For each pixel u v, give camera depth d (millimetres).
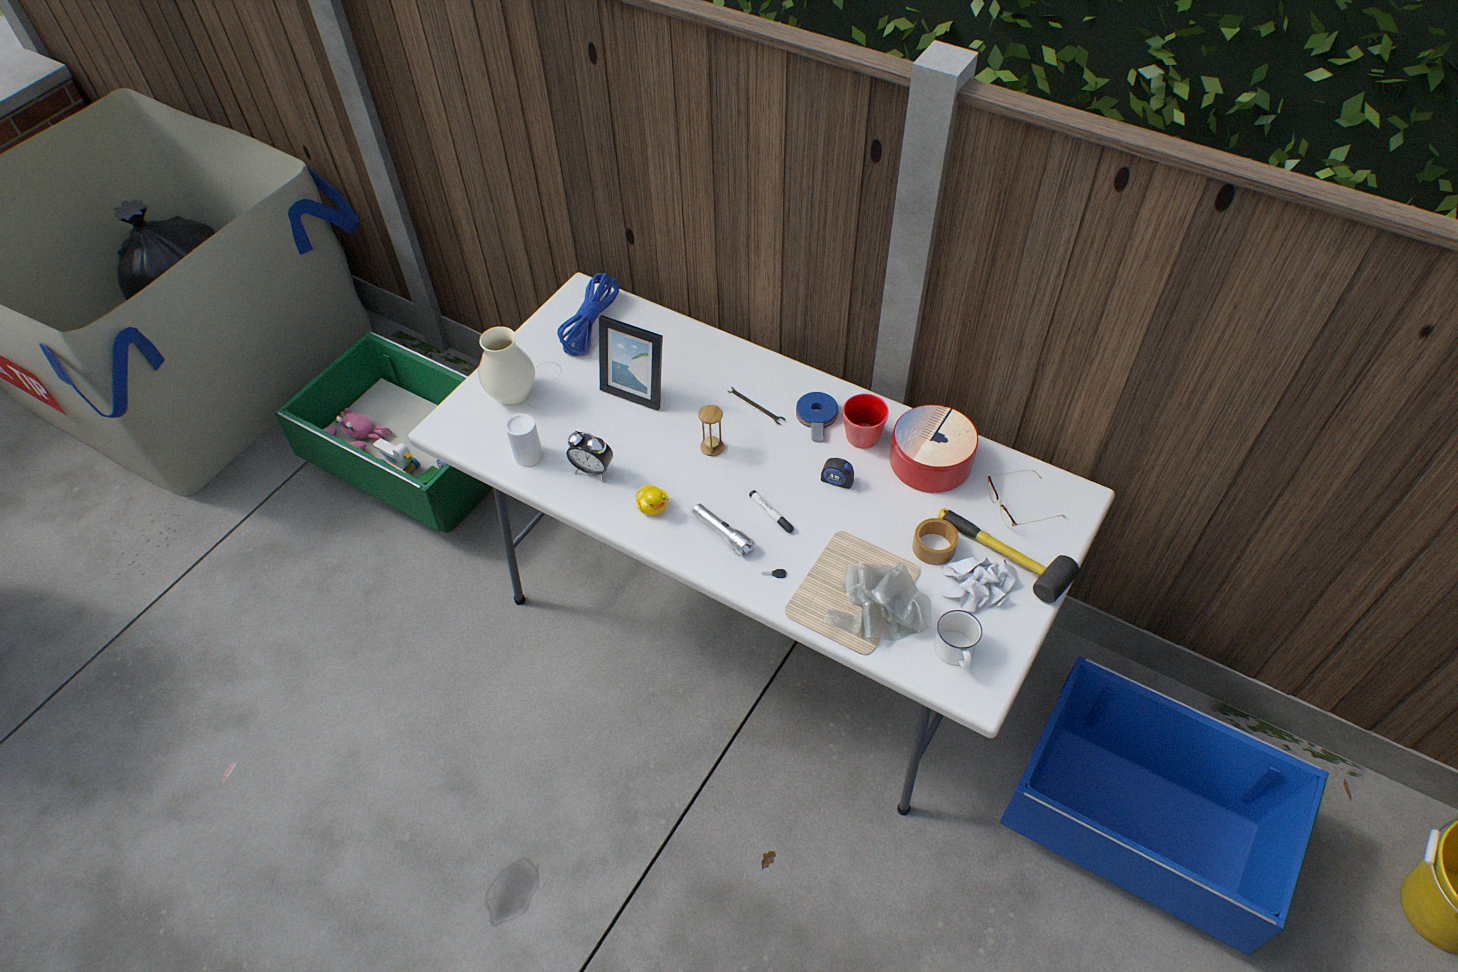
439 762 2824
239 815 2744
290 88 3176
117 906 2609
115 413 2955
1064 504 2393
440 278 3496
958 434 2399
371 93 2984
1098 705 2687
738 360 2687
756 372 2660
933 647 2176
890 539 2342
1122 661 2973
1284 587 2481
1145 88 3287
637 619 3082
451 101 2823
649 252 2834
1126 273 2104
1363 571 2322
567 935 2549
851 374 2754
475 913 2584
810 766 2799
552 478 2464
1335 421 2092
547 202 2913
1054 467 2460
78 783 2805
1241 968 2480
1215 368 2152
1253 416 2184
